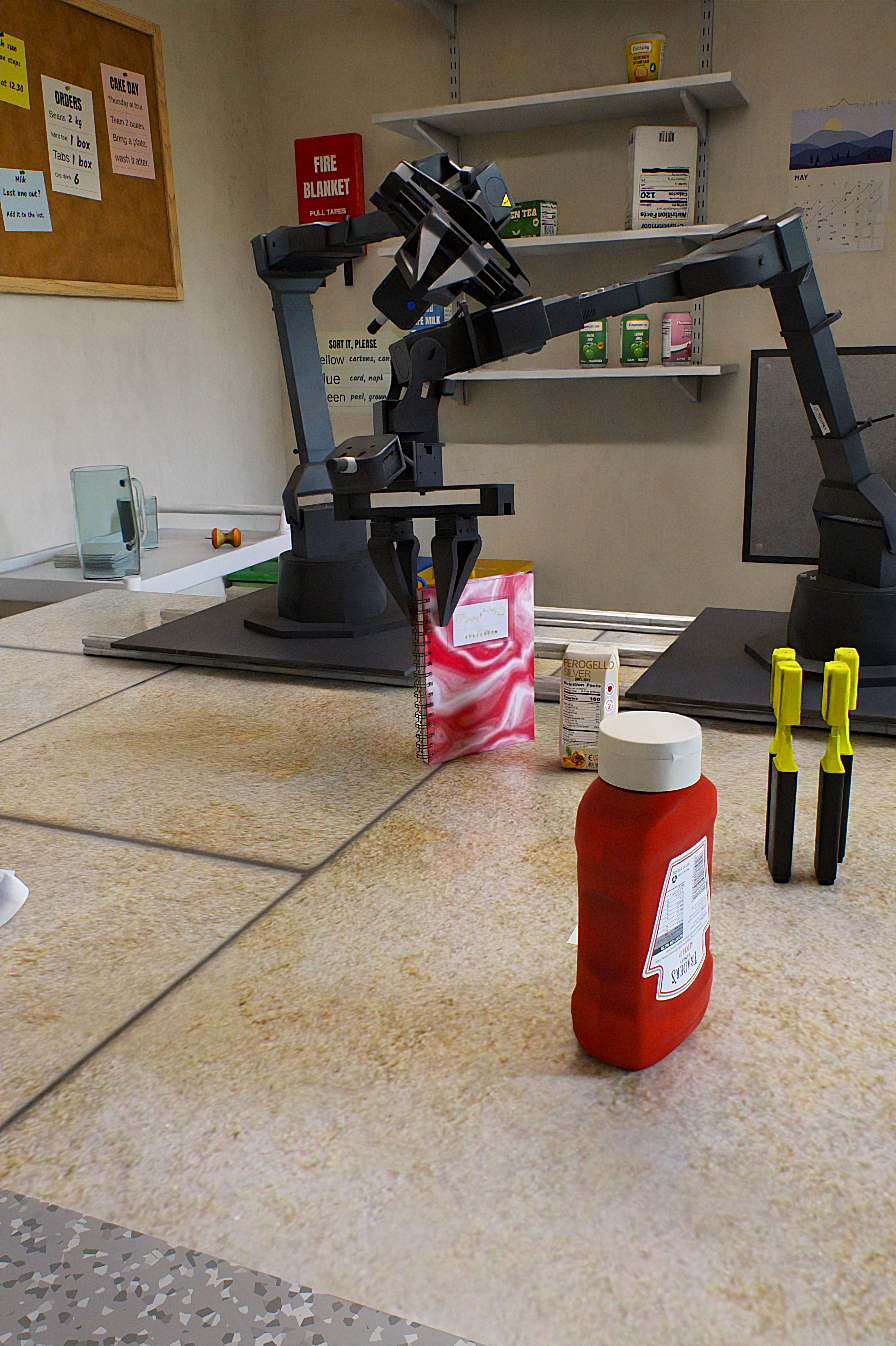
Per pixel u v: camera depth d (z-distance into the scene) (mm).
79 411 2372
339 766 960
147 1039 582
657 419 2732
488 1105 523
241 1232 451
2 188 2106
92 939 684
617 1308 410
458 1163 486
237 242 2857
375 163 2833
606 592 2899
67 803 897
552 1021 587
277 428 3105
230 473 2911
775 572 2721
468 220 953
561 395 2808
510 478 2917
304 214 2897
